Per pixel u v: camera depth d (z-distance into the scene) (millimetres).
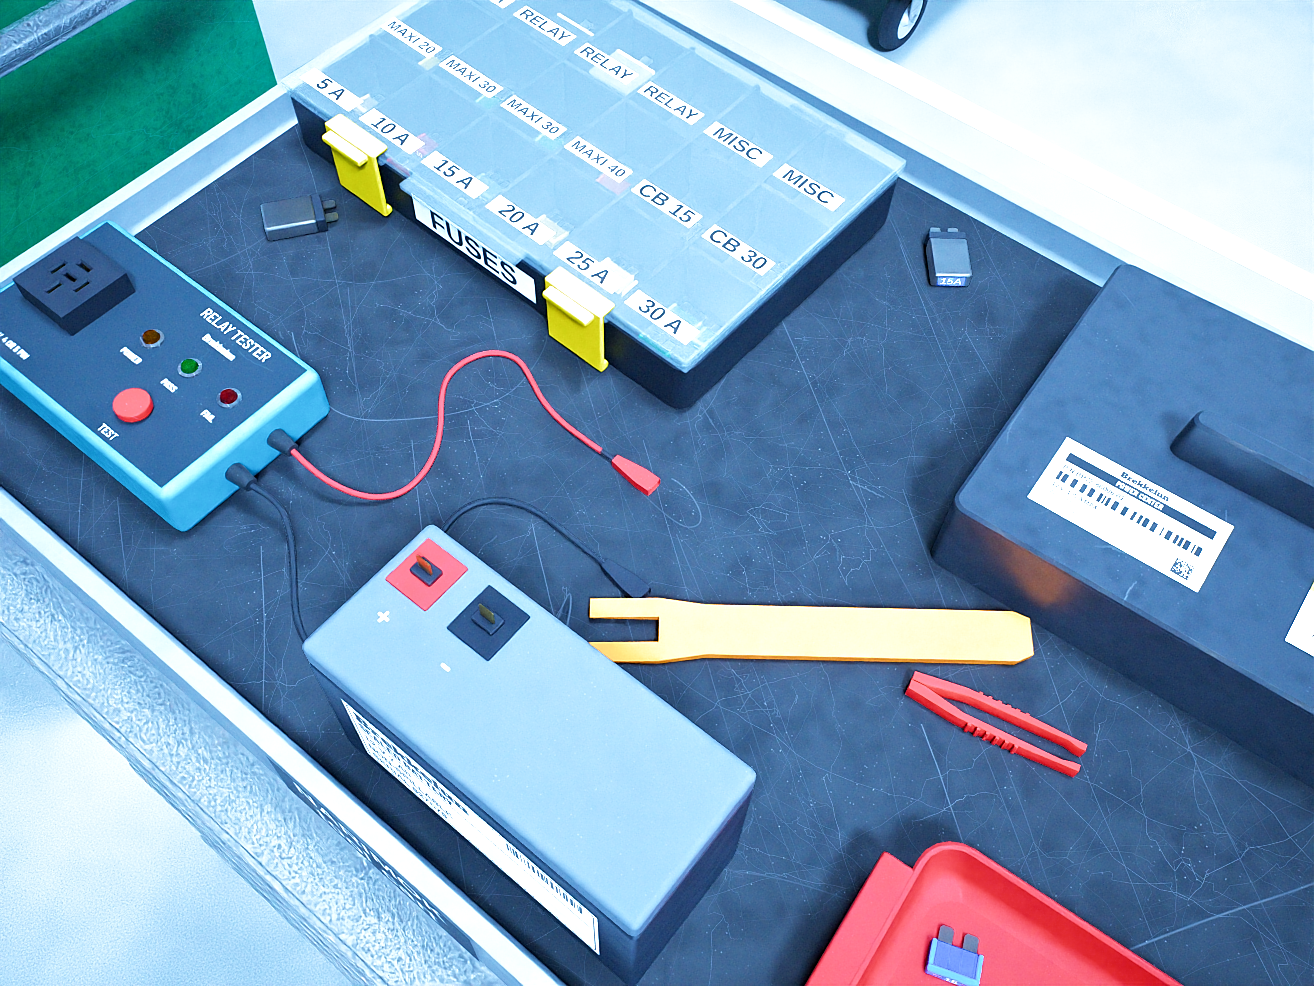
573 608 538
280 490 567
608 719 412
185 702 556
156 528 554
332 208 662
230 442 538
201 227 652
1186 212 1972
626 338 579
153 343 564
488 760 404
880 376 611
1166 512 516
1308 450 535
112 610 511
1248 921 476
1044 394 548
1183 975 464
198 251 643
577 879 385
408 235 653
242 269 637
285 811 531
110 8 854
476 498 567
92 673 562
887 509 570
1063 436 536
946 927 465
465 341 616
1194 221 1962
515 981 448
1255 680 478
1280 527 514
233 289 630
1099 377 553
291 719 508
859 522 566
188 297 579
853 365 614
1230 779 505
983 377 612
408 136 630
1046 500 517
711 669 524
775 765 503
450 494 568
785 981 459
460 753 405
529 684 418
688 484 574
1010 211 658
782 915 471
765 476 578
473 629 427
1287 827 495
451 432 586
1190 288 622
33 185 981
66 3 835
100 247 594
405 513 562
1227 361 560
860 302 636
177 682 526
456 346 614
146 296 579
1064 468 526
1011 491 520
